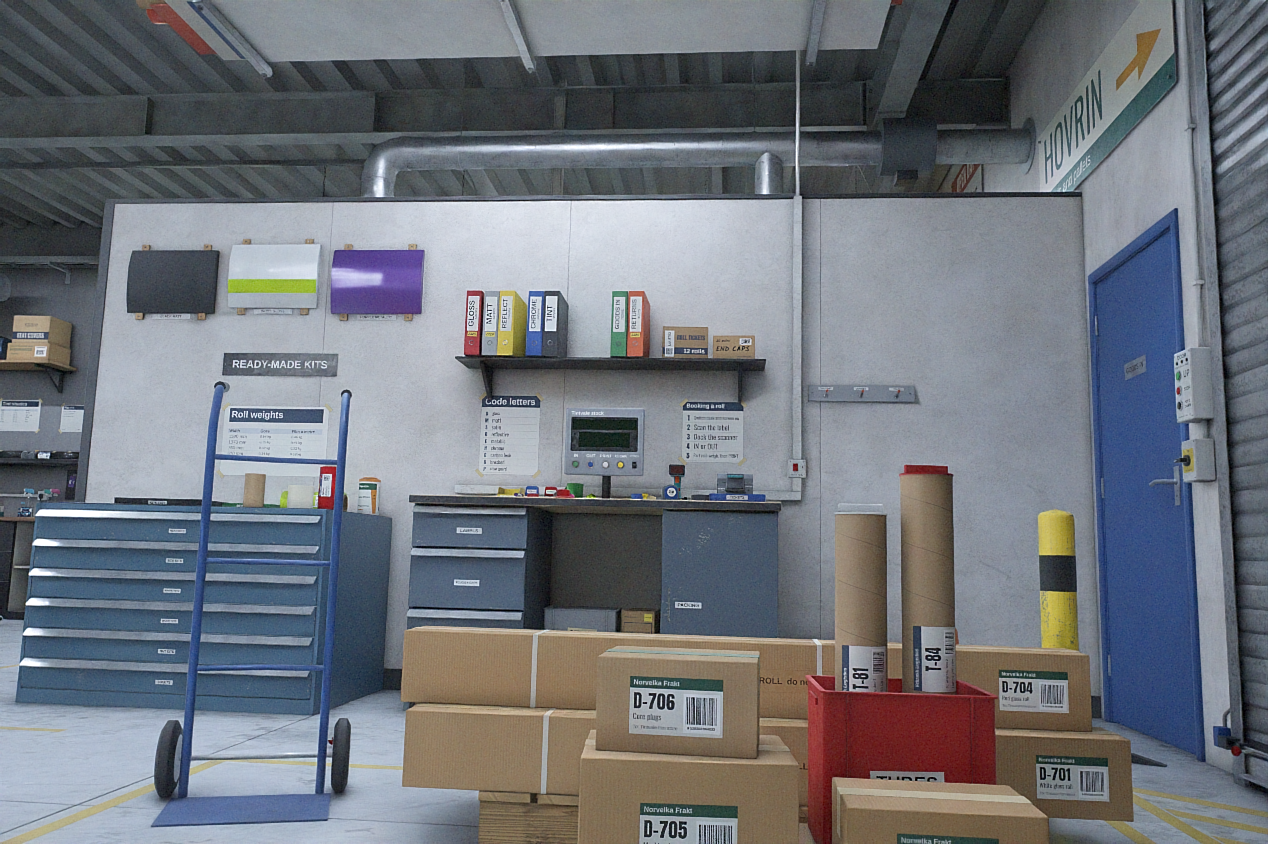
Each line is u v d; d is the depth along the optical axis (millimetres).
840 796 1642
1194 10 3667
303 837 2393
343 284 5270
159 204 5484
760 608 4229
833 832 1736
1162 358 4070
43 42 6259
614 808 1569
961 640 4775
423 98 6827
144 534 4327
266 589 4242
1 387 9753
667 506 4294
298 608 4206
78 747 3373
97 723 3831
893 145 5851
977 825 1536
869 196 5111
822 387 4988
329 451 5198
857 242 5090
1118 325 4532
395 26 4158
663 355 4863
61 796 2717
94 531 4350
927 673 1915
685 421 5044
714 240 5162
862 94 6464
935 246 5050
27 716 3943
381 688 4982
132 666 4229
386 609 5040
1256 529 3231
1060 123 5307
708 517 4303
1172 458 3967
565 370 5140
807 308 5067
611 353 4830
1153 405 4150
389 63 6556
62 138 6978
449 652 2456
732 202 5181
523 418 5125
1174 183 3977
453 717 2316
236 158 8044
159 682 4229
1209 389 3632
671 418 5054
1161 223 4059
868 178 8290
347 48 4352
